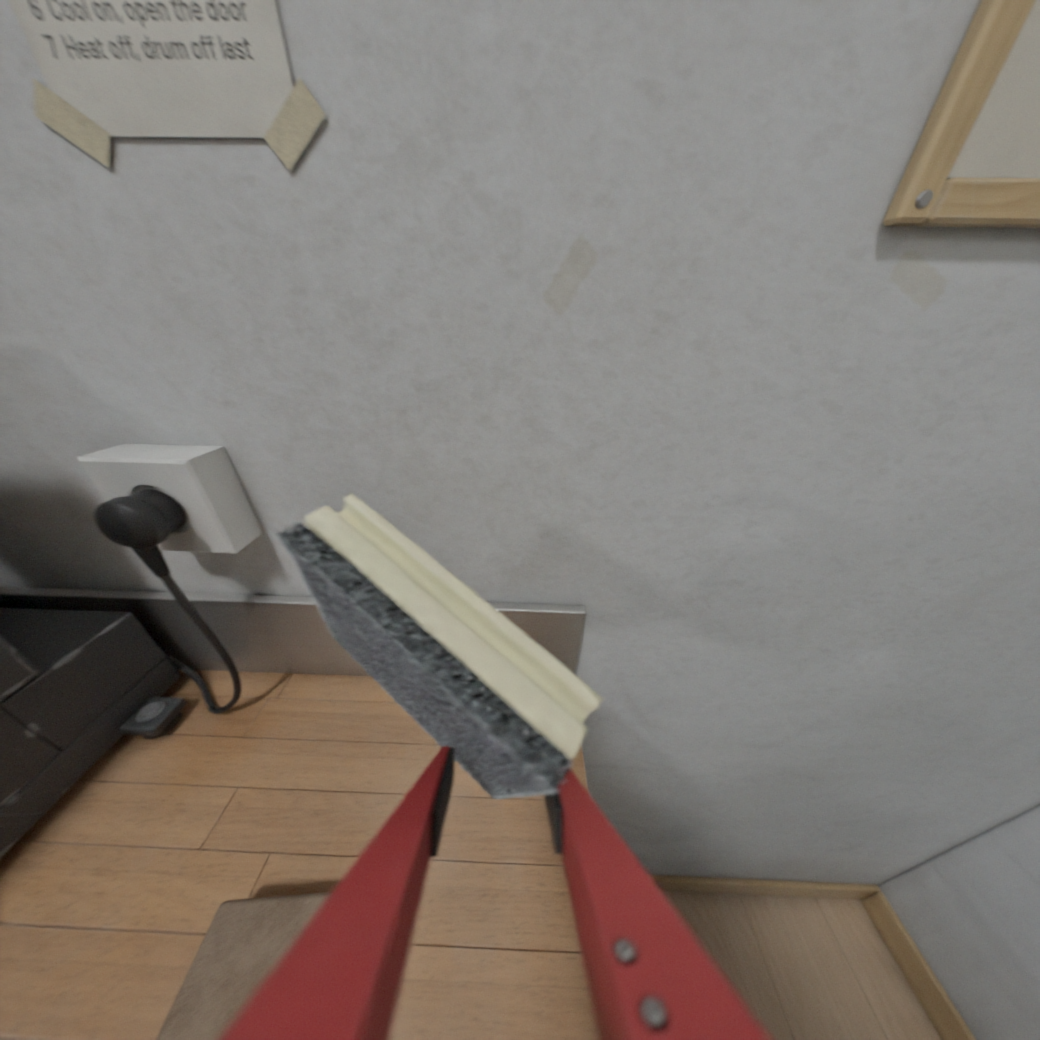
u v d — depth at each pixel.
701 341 0.227
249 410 0.260
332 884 0.257
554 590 0.347
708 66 0.165
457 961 0.227
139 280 0.218
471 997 0.215
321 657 0.393
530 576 0.338
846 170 0.183
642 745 0.502
